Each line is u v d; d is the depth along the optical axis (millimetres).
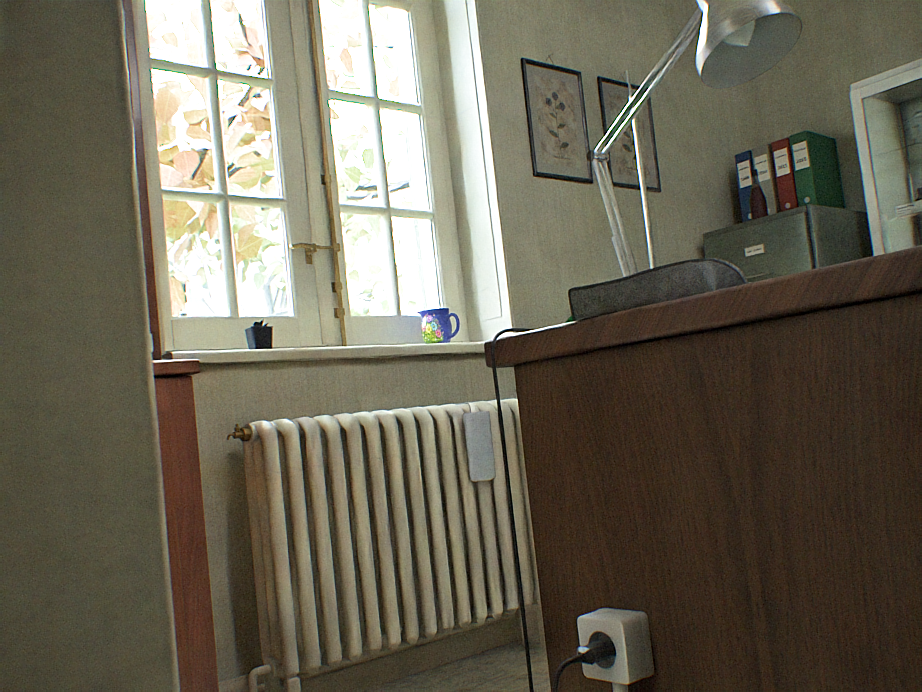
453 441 2641
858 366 792
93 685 198
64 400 202
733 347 885
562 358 1057
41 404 199
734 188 4010
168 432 1787
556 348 1036
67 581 198
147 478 210
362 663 2487
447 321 2916
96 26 217
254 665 2309
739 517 886
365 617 2337
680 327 907
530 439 1101
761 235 3469
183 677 1743
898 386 767
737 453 885
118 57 219
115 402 208
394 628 2368
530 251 3142
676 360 936
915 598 761
